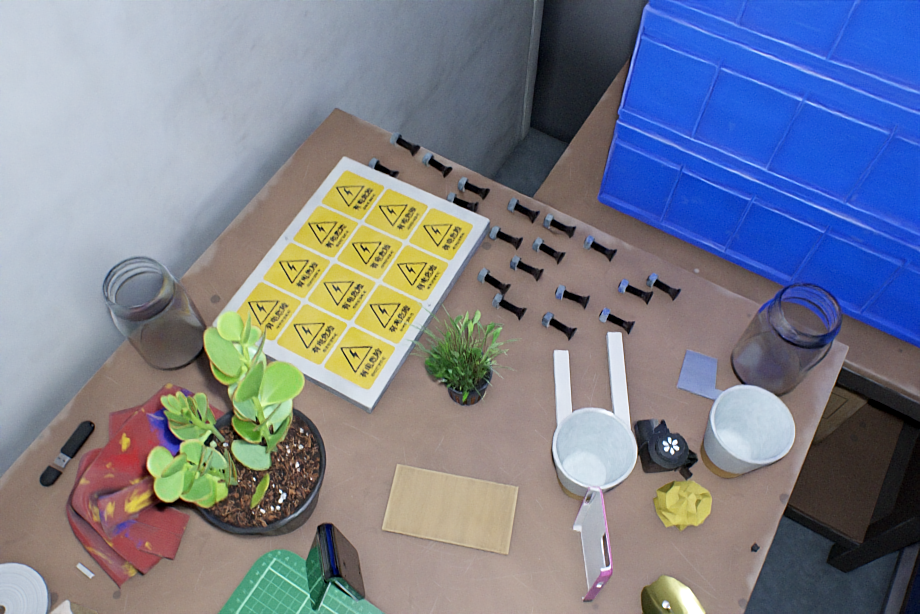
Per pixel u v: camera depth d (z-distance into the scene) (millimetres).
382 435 850
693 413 861
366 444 845
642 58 894
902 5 696
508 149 1976
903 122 774
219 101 902
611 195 1107
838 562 1476
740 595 768
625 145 1007
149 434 824
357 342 883
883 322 1006
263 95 971
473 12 1408
